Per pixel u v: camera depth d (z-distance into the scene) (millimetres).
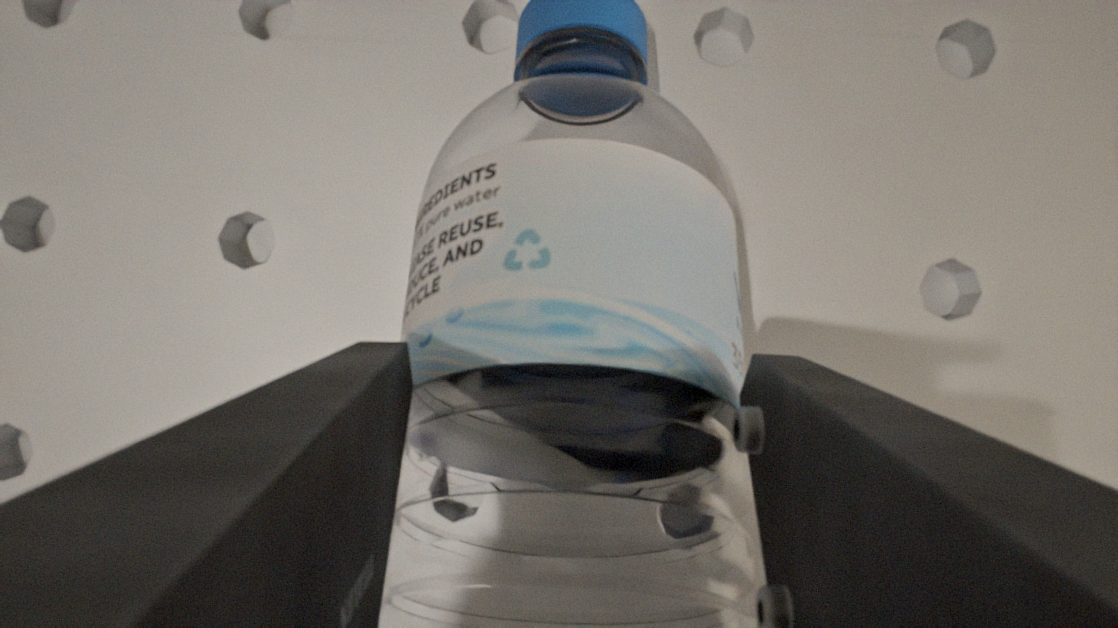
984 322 187
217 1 200
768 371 113
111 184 200
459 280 129
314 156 197
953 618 62
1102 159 186
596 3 168
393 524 113
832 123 190
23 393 200
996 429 186
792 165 190
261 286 197
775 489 107
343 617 83
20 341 200
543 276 123
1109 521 58
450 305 128
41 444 199
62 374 199
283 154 198
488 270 127
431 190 145
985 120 188
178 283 198
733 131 192
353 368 100
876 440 76
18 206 205
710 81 192
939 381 187
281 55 199
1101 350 185
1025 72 188
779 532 105
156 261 199
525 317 121
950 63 201
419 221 147
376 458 99
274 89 198
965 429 82
